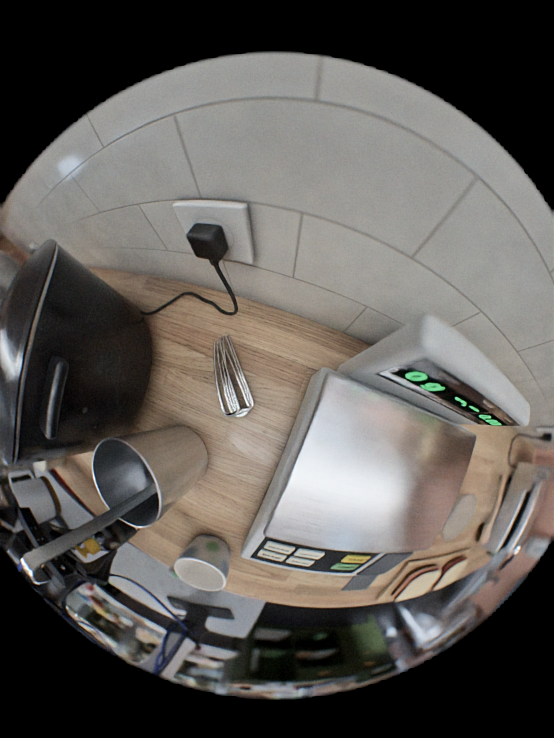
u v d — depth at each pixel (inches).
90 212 5.29
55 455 5.08
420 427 7.80
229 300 12.92
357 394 8.04
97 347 6.64
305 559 8.32
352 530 7.14
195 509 10.94
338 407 7.97
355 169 2.81
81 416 6.17
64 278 4.18
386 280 6.43
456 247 3.29
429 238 3.68
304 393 12.05
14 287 2.35
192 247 6.48
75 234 7.34
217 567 7.59
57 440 4.85
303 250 6.79
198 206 5.14
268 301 12.27
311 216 5.02
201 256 7.01
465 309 5.16
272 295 11.32
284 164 3.31
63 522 10.46
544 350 2.64
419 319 4.18
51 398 3.79
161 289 13.14
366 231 4.74
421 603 23.43
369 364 7.01
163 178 4.02
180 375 12.21
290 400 12.00
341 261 6.59
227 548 10.07
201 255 6.93
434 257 4.18
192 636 5.10
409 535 6.92
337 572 8.66
